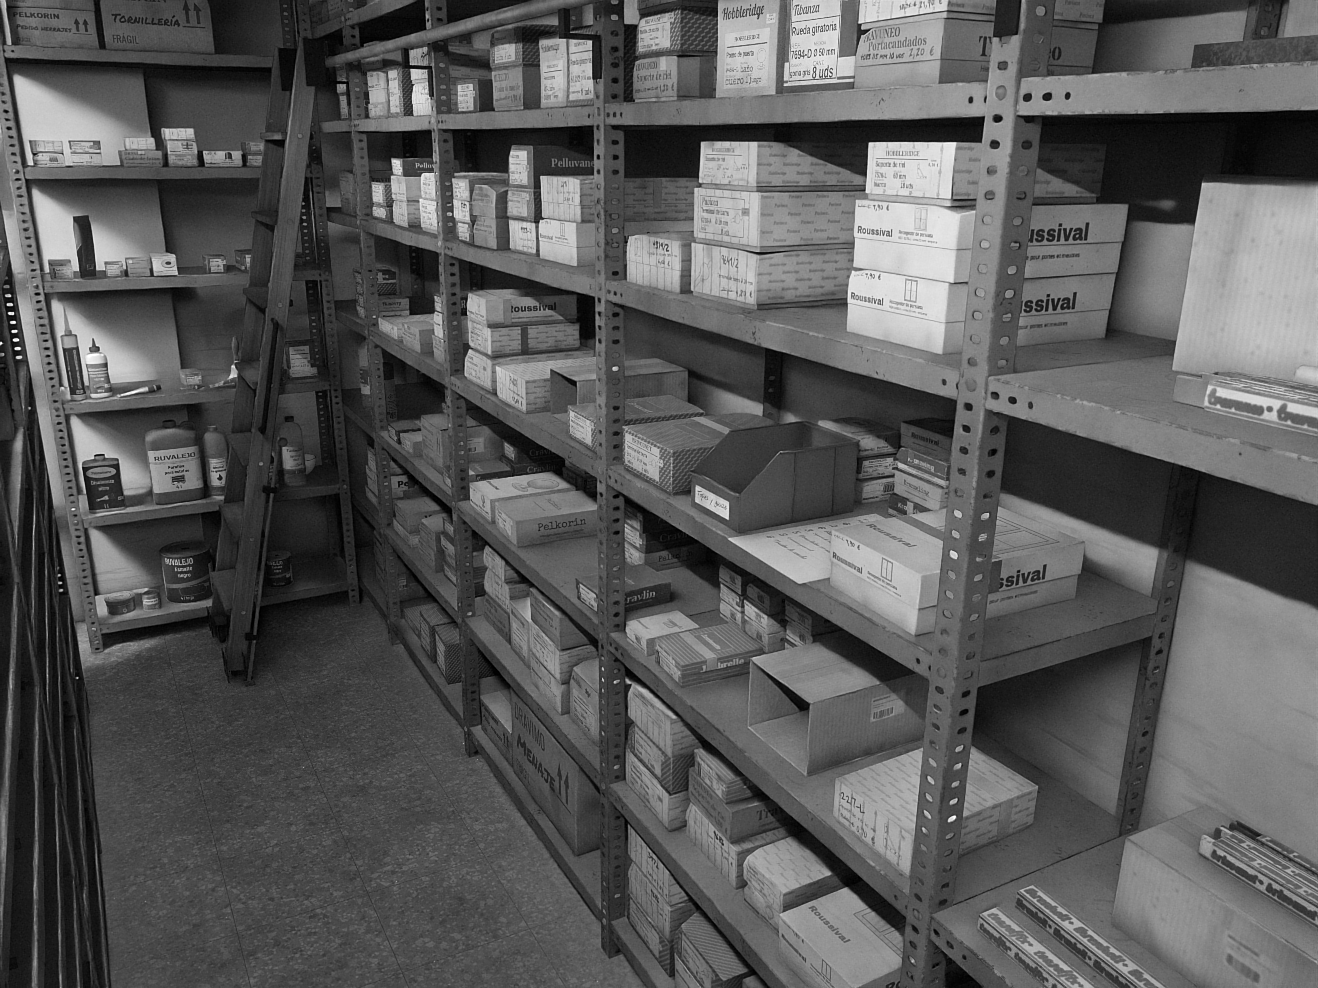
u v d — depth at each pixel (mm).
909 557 1387
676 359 2579
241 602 3572
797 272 1634
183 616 3961
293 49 3537
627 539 2527
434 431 3192
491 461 3163
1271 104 857
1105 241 1350
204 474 4449
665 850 2077
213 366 4349
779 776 1688
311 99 3246
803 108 1380
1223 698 1417
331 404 4258
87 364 3628
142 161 3539
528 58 2252
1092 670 1603
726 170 1632
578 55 2015
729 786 1942
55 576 2758
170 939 2470
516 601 2844
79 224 3498
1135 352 1311
